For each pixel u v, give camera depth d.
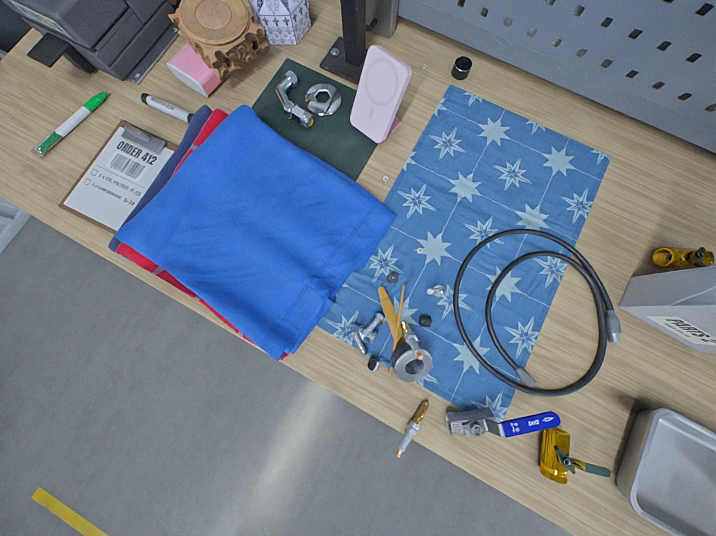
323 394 1.183
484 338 0.355
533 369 0.349
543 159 0.405
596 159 0.405
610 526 0.316
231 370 1.201
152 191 0.373
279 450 1.141
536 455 0.330
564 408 0.340
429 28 0.425
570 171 0.401
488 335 0.356
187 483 1.117
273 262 0.339
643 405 0.341
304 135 0.410
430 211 0.389
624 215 0.389
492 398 0.342
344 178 0.372
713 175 0.401
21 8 0.359
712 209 0.391
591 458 0.330
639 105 0.379
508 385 0.344
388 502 1.105
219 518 1.093
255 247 0.344
